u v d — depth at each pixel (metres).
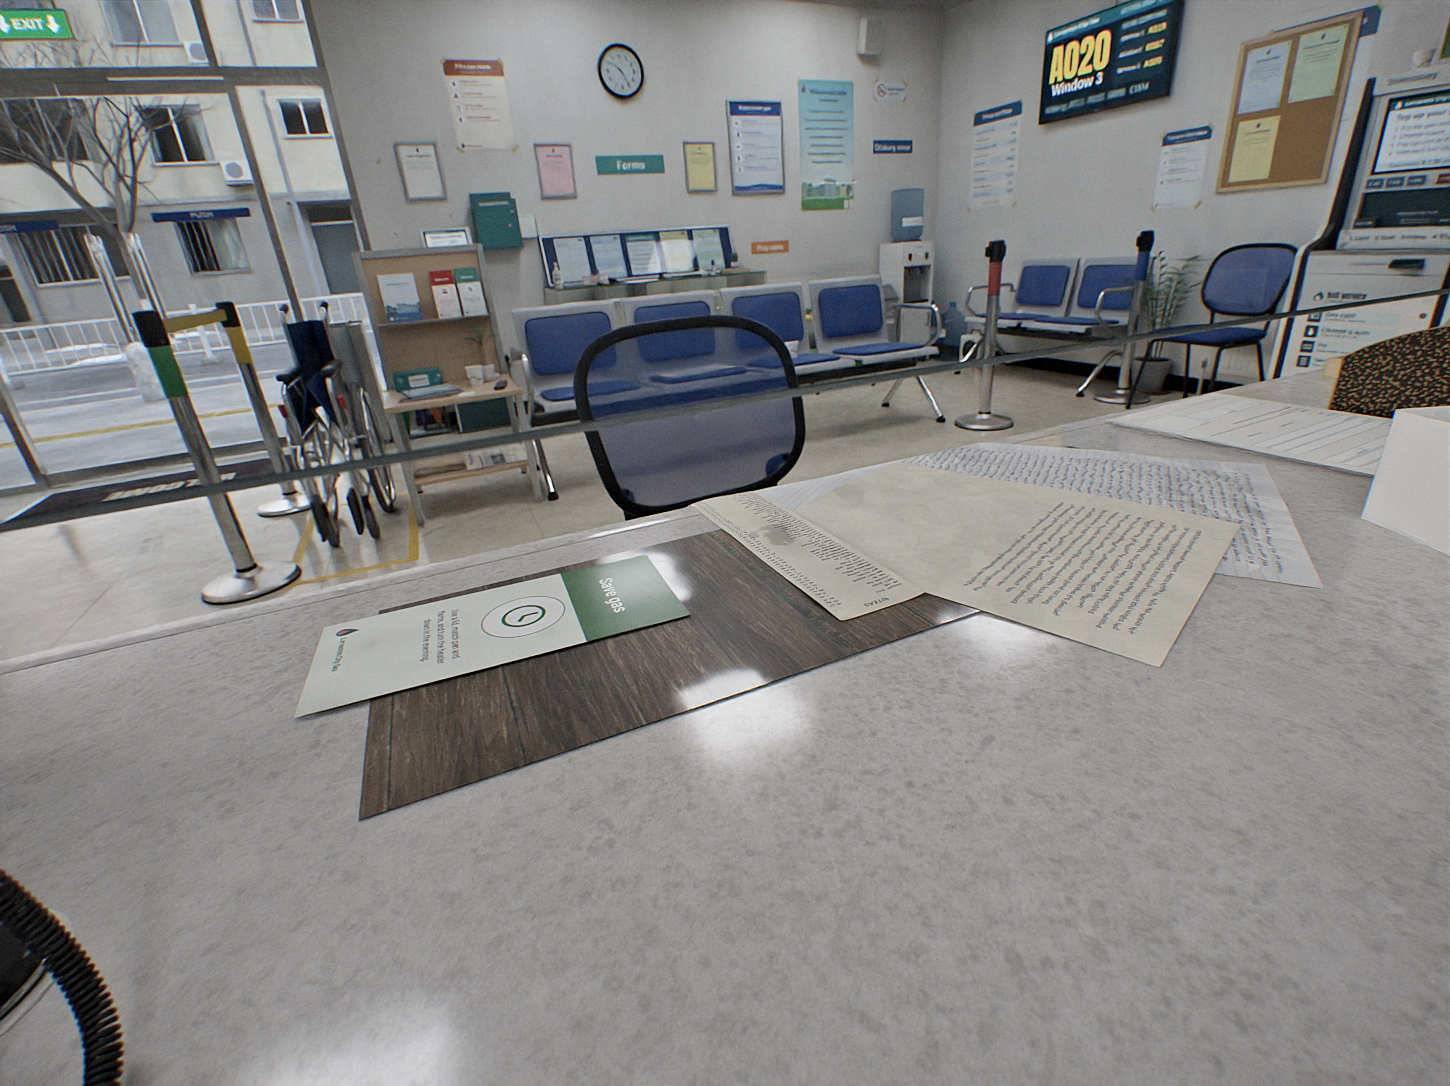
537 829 0.253
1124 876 0.216
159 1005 0.196
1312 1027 0.170
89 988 0.175
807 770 0.272
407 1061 0.179
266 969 0.206
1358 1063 0.161
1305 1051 0.165
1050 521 0.478
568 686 0.336
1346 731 0.268
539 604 0.417
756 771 0.274
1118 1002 0.180
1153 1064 0.166
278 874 0.240
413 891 0.230
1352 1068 0.160
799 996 0.189
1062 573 0.408
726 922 0.212
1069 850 0.227
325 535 2.426
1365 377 0.674
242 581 2.330
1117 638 0.341
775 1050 0.176
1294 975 0.182
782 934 0.207
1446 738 0.260
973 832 0.237
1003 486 0.552
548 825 0.254
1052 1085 0.163
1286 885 0.208
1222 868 0.216
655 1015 0.186
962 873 0.222
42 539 3.049
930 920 0.207
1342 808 0.233
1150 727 0.280
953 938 0.201
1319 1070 0.161
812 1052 0.175
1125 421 0.705
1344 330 2.853
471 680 0.346
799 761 0.277
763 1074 0.171
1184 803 0.242
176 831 0.262
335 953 0.210
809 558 0.453
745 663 0.344
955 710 0.300
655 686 0.331
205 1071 0.178
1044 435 0.694
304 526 2.950
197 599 2.317
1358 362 0.676
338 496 3.332
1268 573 0.393
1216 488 0.518
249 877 0.239
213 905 0.229
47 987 0.201
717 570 0.447
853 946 0.201
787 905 0.216
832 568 0.436
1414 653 0.312
